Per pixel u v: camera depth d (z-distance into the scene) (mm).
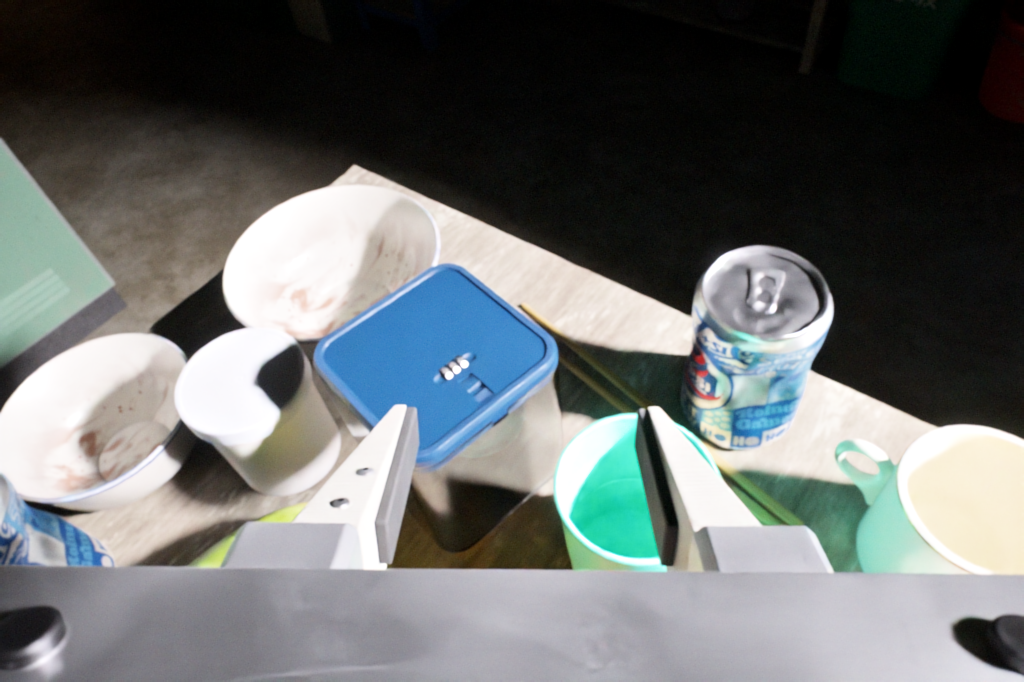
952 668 64
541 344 362
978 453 365
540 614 69
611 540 410
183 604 69
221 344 420
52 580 72
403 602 70
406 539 423
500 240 575
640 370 485
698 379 409
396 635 66
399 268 547
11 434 437
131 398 489
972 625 68
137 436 481
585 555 326
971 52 1943
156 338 464
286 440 408
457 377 354
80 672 63
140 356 478
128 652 64
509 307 378
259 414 386
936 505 403
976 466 373
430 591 71
